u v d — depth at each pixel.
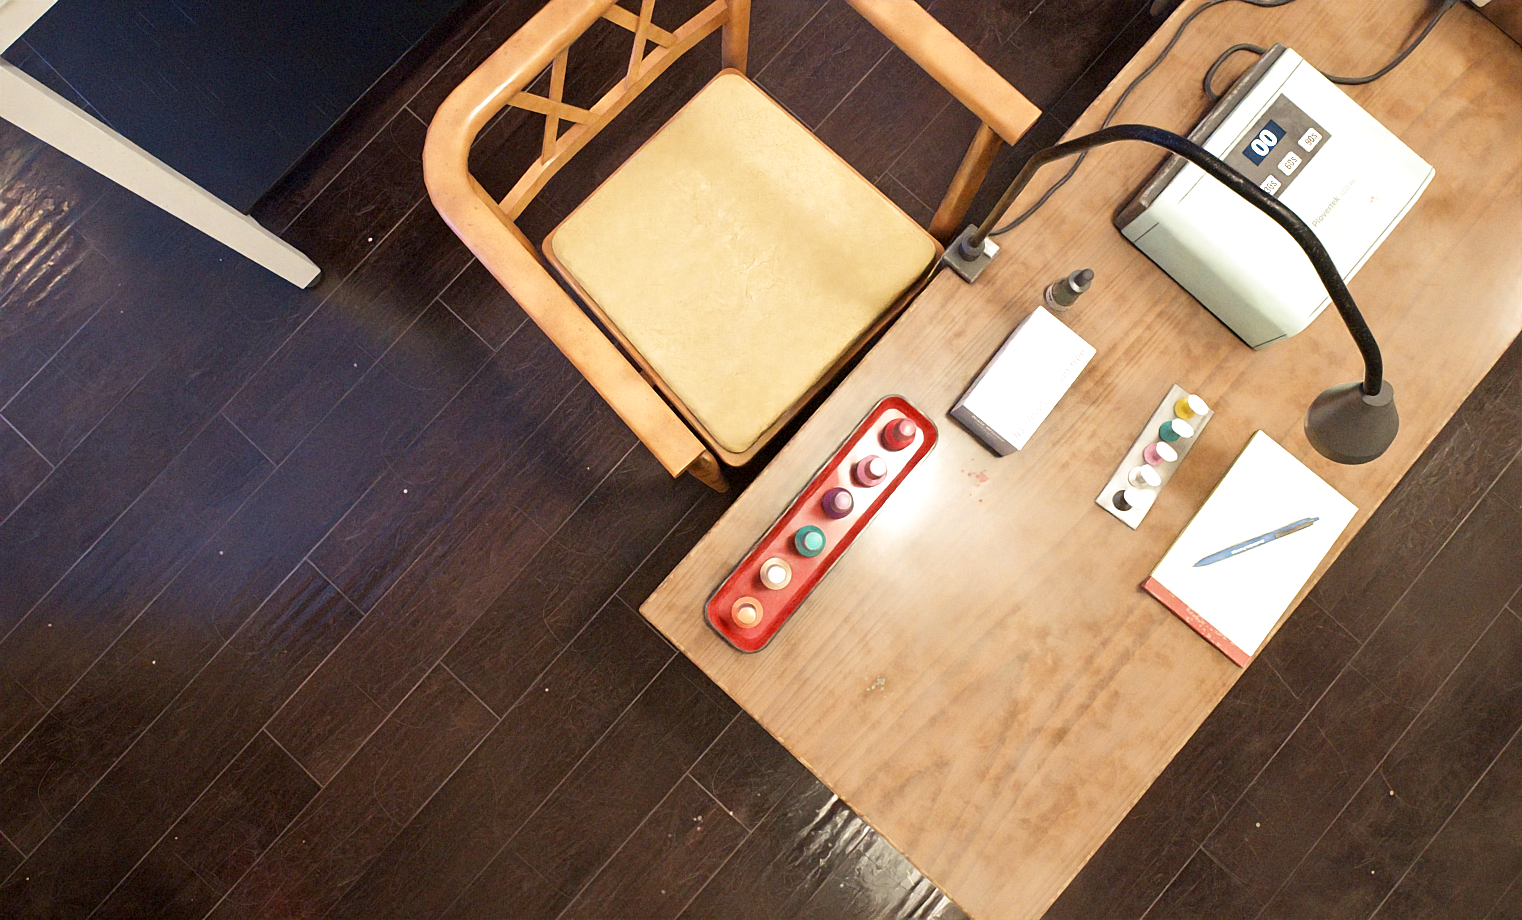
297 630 1.699
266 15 1.566
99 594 1.704
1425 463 1.736
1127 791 0.938
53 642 1.695
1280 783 1.679
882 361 0.980
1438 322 0.986
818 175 1.323
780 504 0.965
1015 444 0.909
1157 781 1.678
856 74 1.805
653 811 1.670
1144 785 0.939
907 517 0.964
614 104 1.227
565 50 1.065
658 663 1.696
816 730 0.943
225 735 1.680
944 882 0.929
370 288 1.761
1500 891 1.662
